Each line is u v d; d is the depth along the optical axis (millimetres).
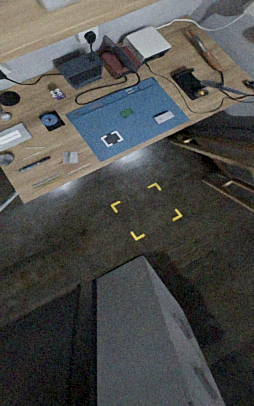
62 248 1189
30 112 611
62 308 1124
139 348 741
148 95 623
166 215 1233
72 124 604
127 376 679
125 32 611
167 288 1149
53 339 1093
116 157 584
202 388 678
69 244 1194
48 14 194
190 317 1120
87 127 600
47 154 584
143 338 766
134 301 923
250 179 1033
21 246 1190
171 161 1304
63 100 620
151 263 1176
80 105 617
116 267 1170
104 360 752
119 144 589
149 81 633
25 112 611
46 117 569
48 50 499
